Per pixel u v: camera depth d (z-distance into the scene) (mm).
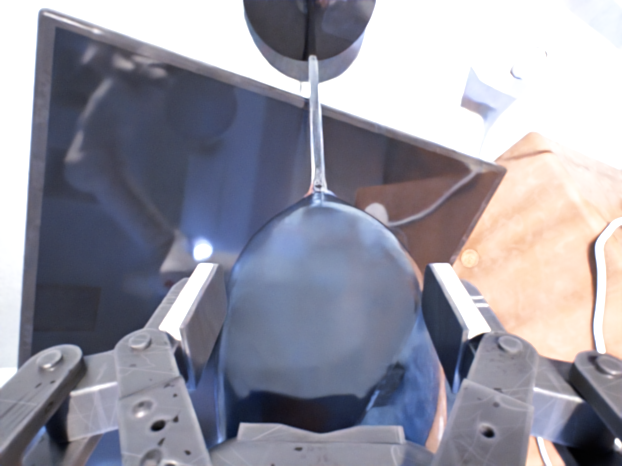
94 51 270
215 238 381
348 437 67
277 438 68
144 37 381
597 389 74
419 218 475
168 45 392
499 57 434
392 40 429
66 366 82
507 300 551
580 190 495
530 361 81
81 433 86
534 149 547
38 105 274
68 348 88
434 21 417
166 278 383
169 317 100
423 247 505
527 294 526
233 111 326
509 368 79
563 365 86
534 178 541
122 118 297
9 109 424
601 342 437
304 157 373
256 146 349
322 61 437
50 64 265
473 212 507
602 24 455
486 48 452
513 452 57
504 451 57
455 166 454
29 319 351
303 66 438
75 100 280
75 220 322
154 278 378
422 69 469
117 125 298
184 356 100
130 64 282
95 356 92
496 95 525
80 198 315
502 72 450
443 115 541
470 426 61
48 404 75
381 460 62
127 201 330
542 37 418
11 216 575
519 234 549
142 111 300
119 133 302
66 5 346
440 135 576
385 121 533
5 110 425
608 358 80
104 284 361
